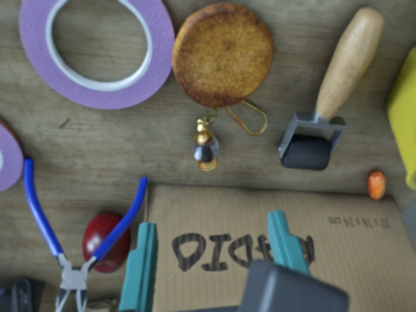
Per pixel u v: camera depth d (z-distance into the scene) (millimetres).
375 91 377
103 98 343
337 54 323
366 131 414
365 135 418
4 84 331
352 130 411
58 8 285
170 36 309
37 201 363
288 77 356
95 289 591
